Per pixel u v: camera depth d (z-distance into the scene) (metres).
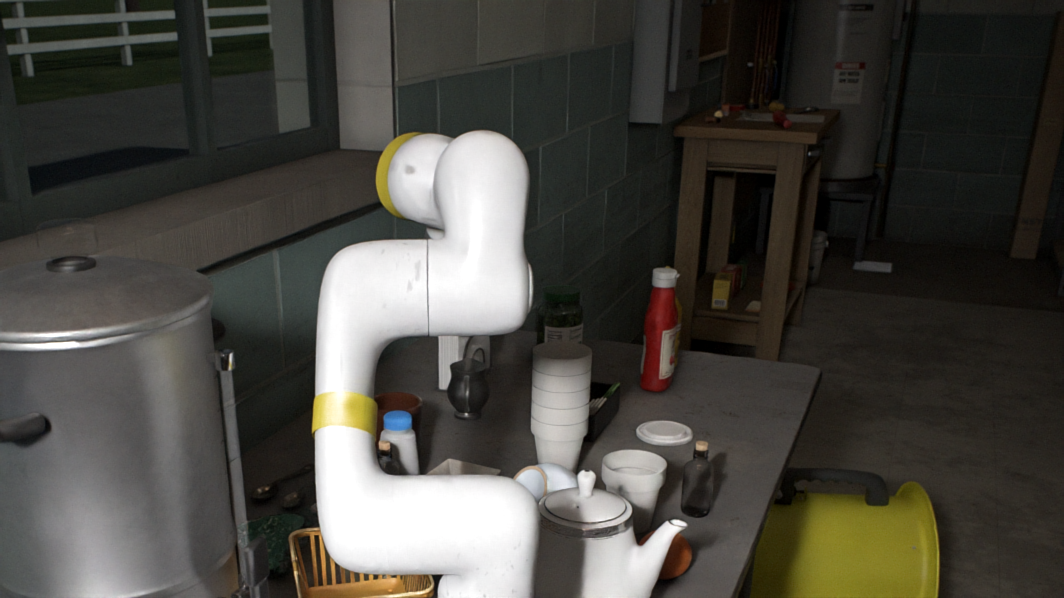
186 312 0.829
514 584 0.857
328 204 1.733
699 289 4.533
